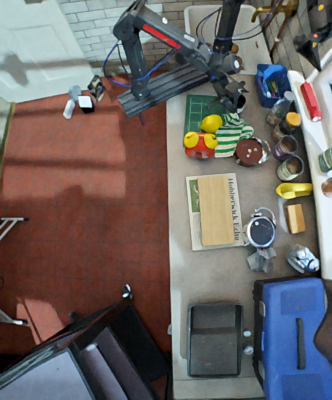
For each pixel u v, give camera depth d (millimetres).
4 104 2139
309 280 643
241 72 1037
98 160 1918
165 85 954
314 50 446
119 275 1710
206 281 817
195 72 964
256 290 765
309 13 448
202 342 739
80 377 626
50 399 615
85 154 1938
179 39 564
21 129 2047
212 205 845
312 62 474
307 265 686
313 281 631
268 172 892
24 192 1897
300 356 563
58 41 1467
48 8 1216
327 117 754
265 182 884
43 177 1916
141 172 1876
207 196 853
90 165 1913
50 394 618
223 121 879
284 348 587
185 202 882
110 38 1642
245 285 805
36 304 1678
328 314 306
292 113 771
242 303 791
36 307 1672
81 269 1731
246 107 959
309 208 852
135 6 507
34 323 1643
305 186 787
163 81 960
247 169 898
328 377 562
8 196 1898
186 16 1147
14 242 1802
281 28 920
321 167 728
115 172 1887
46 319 1648
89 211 1828
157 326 1613
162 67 2046
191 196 874
